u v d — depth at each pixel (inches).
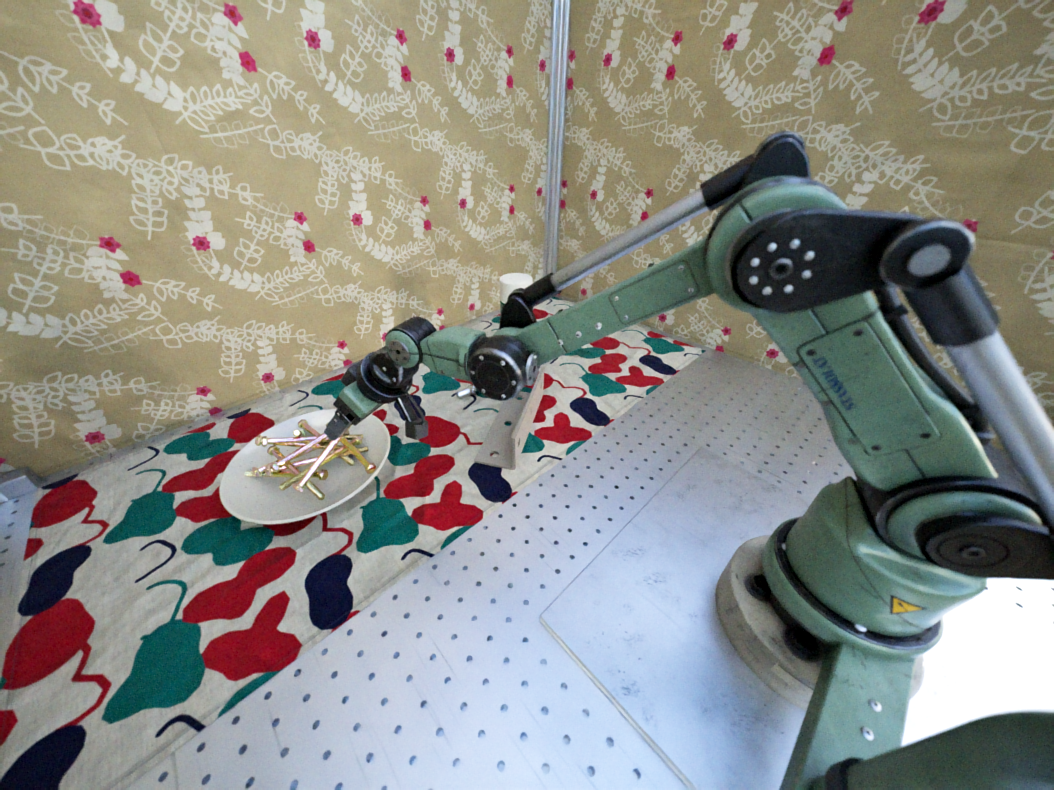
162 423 24.06
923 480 8.42
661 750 11.33
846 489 10.77
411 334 13.07
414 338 13.08
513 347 11.77
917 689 11.03
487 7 26.46
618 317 10.43
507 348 11.63
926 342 22.48
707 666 13.05
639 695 12.41
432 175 28.99
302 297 26.46
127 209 19.08
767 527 17.51
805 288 6.63
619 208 33.52
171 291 21.59
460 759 11.54
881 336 7.42
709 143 26.49
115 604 15.45
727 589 13.88
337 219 25.83
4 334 18.14
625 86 29.03
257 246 23.42
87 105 16.91
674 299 9.56
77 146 17.21
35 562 17.02
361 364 14.97
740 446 22.57
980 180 18.69
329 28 21.31
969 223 19.48
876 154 20.89
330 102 22.79
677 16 24.90
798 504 18.54
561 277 11.85
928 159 19.62
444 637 14.32
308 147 23.01
